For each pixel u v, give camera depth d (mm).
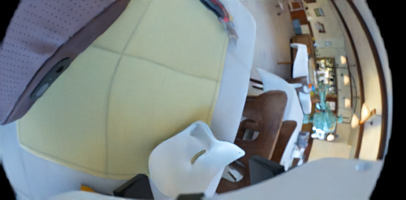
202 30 210
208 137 217
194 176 214
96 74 127
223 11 210
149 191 79
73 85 109
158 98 179
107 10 70
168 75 184
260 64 1770
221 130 259
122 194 50
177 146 198
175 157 198
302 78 780
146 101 169
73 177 105
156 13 160
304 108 2032
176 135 190
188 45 198
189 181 202
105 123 139
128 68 151
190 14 193
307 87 957
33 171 52
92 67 122
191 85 208
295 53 2927
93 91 127
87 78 120
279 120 340
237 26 268
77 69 110
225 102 258
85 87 120
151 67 168
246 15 292
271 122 362
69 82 105
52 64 51
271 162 60
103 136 137
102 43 125
